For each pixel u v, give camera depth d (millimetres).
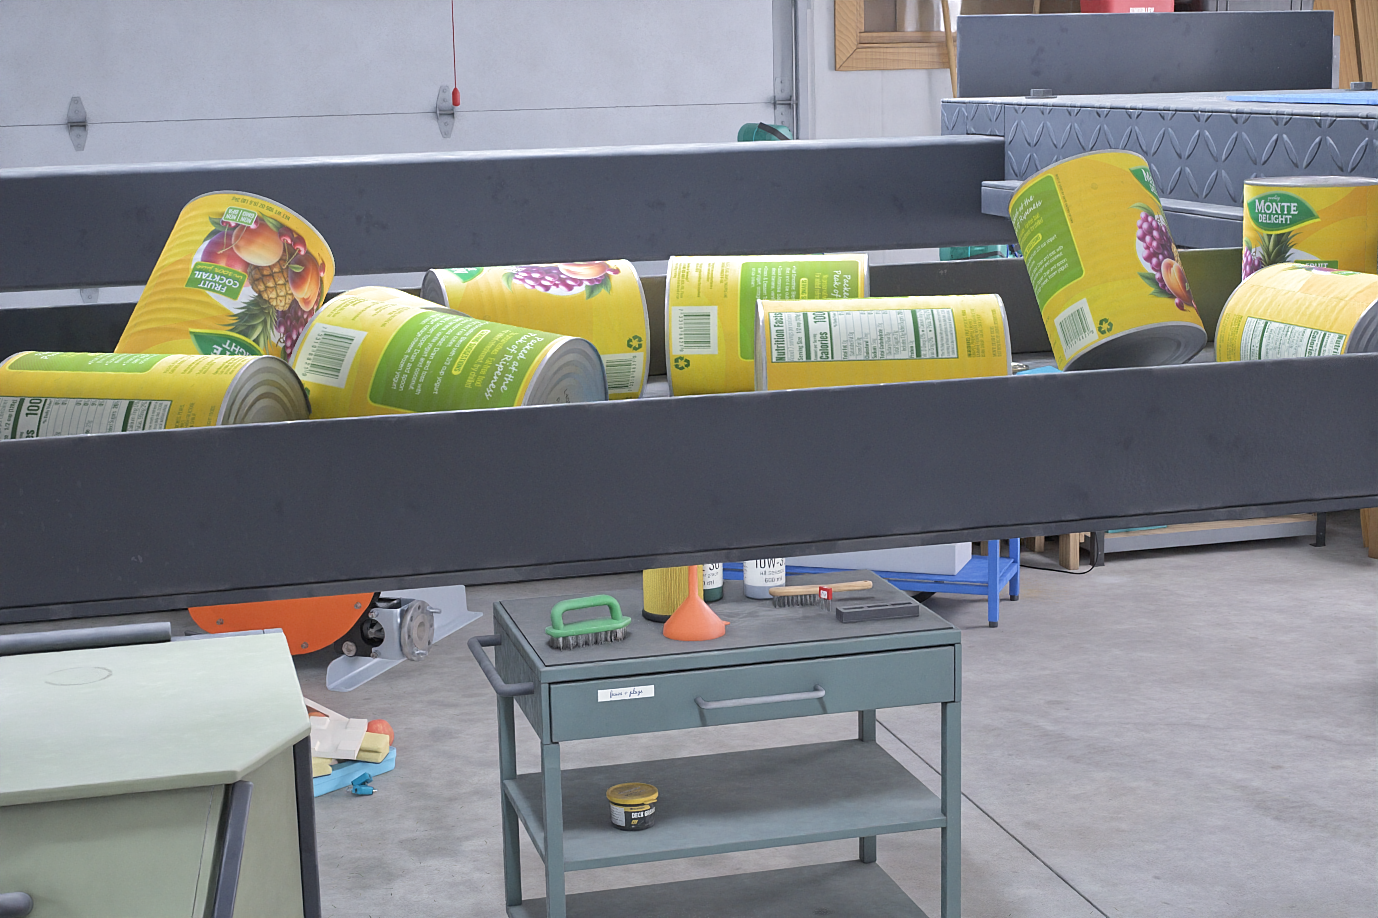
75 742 2021
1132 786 5368
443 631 6981
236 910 1982
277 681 2211
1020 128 2014
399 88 7223
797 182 2011
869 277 1231
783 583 4118
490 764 5657
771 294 1067
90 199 1850
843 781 4142
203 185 1873
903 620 3933
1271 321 959
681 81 7467
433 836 5135
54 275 1853
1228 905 4601
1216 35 2274
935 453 789
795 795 4070
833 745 4361
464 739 5873
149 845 1926
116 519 716
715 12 7456
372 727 5585
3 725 2079
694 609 3847
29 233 1842
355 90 7187
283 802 2063
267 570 733
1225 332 991
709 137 7527
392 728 5985
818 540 783
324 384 799
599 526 761
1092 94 2249
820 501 781
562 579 7676
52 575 714
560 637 3776
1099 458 807
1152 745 5682
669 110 7474
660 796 4082
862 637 3839
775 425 771
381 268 1926
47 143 6962
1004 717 5956
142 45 6985
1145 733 5784
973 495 796
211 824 1942
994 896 4686
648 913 4194
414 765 5663
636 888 4323
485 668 3874
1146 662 6457
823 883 4326
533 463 750
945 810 3935
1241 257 1291
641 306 1065
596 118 7413
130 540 719
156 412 745
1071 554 7622
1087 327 1056
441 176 1925
